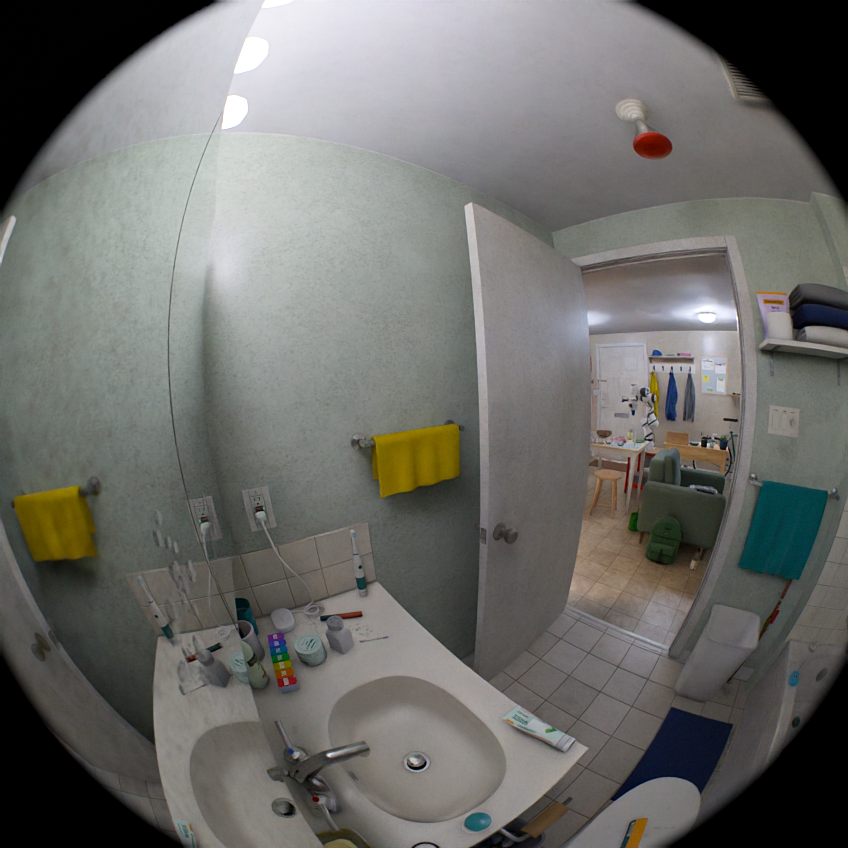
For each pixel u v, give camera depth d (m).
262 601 0.662
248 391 0.622
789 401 0.507
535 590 1.209
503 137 0.614
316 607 0.714
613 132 0.455
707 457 2.086
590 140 0.534
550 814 0.169
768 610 0.491
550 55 0.220
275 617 0.641
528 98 0.412
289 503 0.708
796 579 0.371
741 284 0.589
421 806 0.230
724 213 0.525
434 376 0.935
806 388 0.421
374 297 0.783
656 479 2.028
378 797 0.243
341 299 0.729
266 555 0.669
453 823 0.150
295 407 0.696
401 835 0.124
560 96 0.372
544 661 1.195
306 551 0.736
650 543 1.847
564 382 1.132
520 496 1.003
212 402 0.572
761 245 0.436
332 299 0.714
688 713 0.506
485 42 0.218
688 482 2.118
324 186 0.632
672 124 0.291
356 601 0.770
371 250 0.755
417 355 0.890
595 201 0.911
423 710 0.491
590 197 0.890
